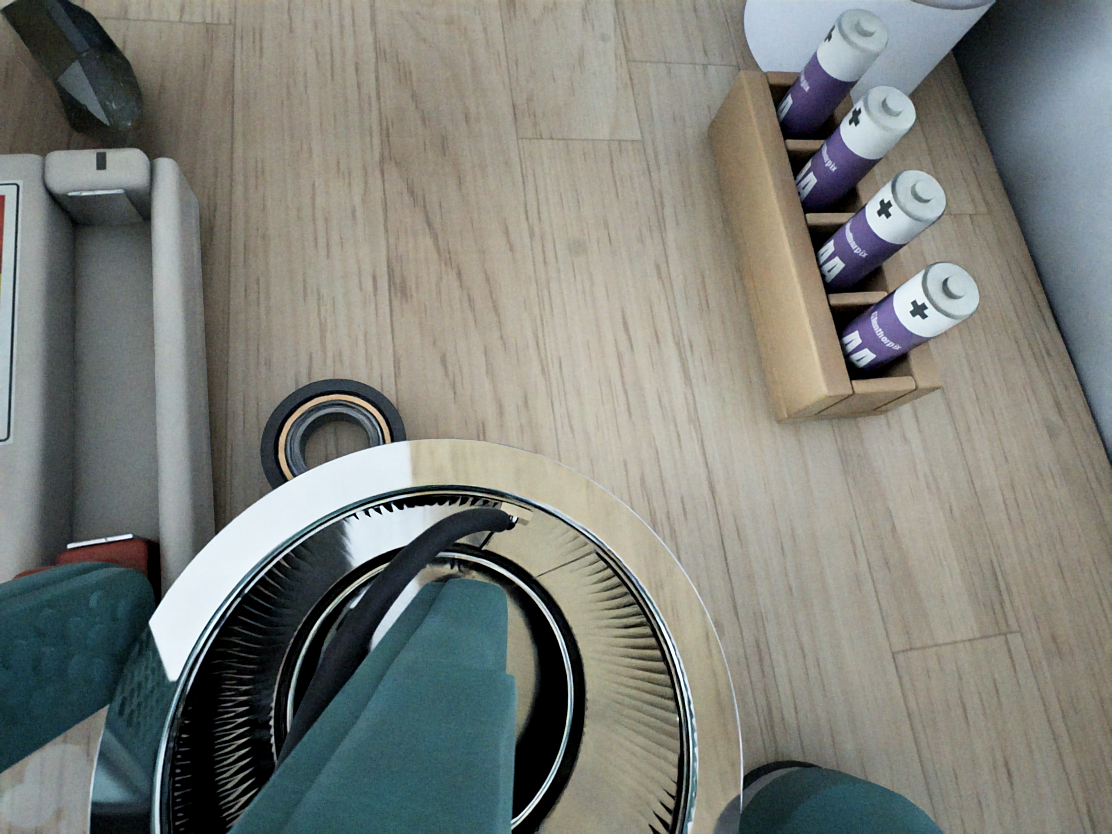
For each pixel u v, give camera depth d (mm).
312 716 66
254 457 163
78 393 153
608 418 184
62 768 137
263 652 122
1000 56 245
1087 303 219
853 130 168
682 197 213
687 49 234
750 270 202
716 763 94
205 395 161
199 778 94
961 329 217
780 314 187
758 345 200
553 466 104
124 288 162
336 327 178
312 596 139
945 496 196
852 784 137
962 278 149
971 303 149
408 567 77
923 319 152
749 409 193
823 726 168
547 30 224
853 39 170
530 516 103
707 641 99
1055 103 226
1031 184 236
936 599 185
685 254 206
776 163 190
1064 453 209
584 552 108
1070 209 223
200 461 150
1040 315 225
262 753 129
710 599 173
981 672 181
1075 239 222
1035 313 225
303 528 94
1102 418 217
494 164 203
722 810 92
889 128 162
